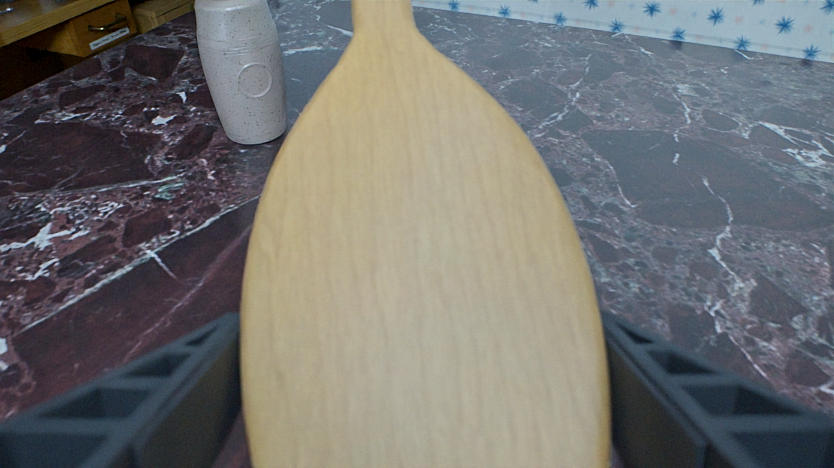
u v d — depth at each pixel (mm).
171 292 373
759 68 624
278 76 489
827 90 581
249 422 107
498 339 110
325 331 114
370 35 150
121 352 335
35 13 1304
